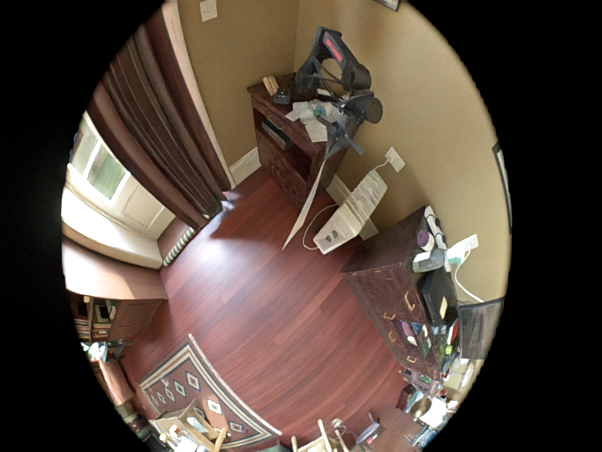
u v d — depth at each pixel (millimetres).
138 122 262
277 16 312
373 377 919
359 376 934
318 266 1190
